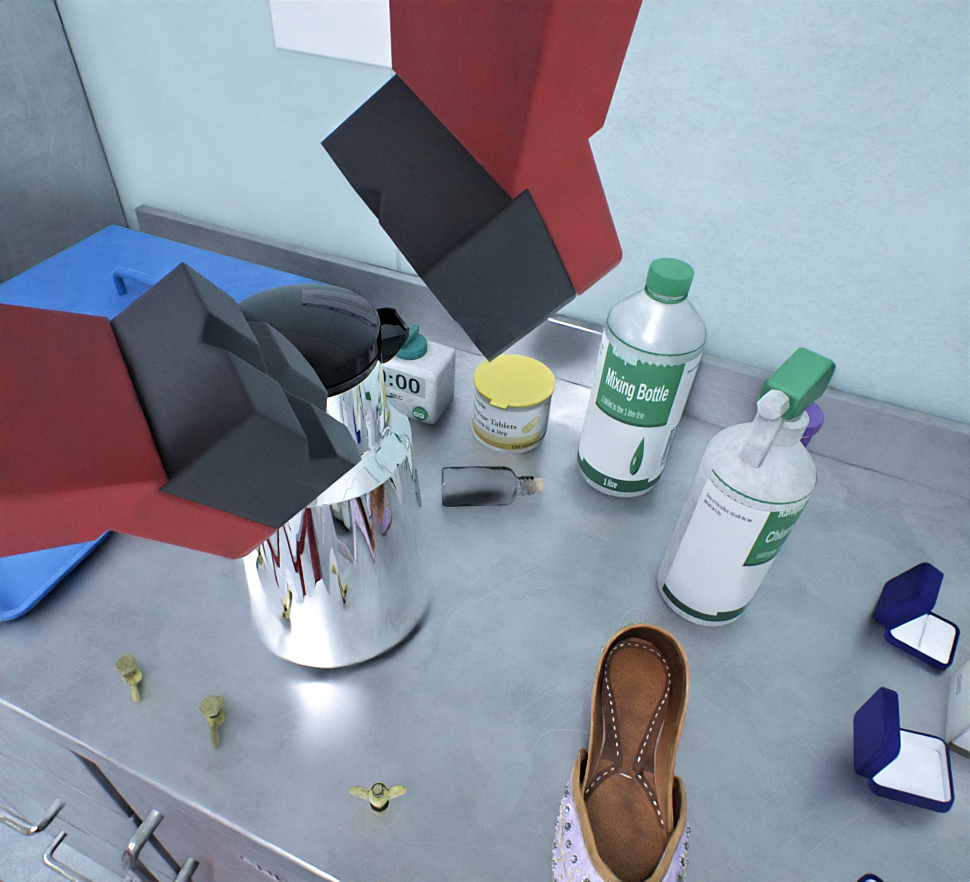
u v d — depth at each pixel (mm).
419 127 51
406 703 541
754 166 628
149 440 51
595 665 572
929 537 689
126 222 1016
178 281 56
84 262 776
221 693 541
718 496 510
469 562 643
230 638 576
